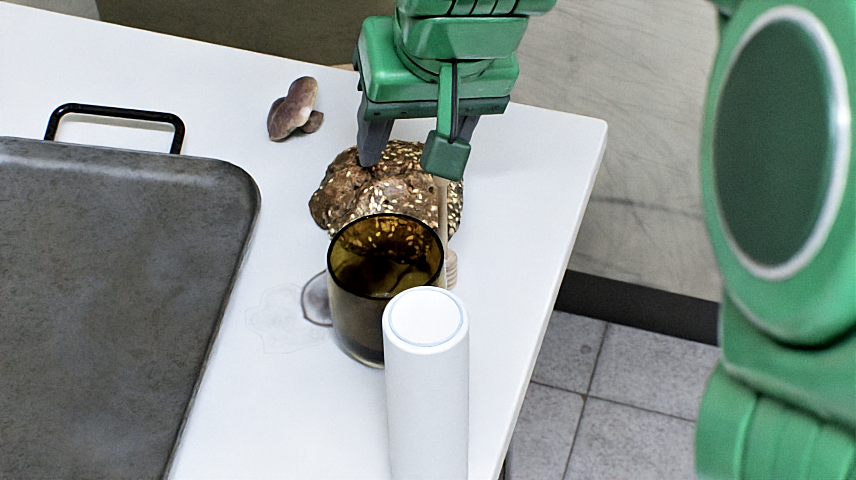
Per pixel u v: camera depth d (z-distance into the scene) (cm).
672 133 164.0
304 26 170.0
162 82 114.7
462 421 81.2
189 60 116.6
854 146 28.7
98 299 98.3
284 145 109.3
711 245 35.1
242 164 107.9
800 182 30.2
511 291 98.4
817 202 29.6
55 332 96.4
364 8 165.0
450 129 79.9
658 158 167.5
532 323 96.4
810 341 31.2
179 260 100.7
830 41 29.7
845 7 29.2
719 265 34.6
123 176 106.7
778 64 31.2
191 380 93.1
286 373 93.8
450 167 80.7
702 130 35.7
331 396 92.5
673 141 164.8
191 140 109.9
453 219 101.0
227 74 115.3
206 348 94.6
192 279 99.4
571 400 182.8
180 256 101.0
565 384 184.6
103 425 90.9
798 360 31.9
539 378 185.3
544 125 110.2
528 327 96.1
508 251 101.0
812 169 29.7
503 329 96.1
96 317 97.2
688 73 157.1
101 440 90.1
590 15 155.5
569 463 176.1
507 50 81.6
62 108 108.1
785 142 30.7
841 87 29.1
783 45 31.1
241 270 100.3
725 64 34.5
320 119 109.2
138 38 118.7
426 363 75.5
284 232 102.8
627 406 181.9
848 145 28.9
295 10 168.6
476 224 103.0
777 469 33.1
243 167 107.7
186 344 95.4
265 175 107.0
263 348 95.4
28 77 115.5
